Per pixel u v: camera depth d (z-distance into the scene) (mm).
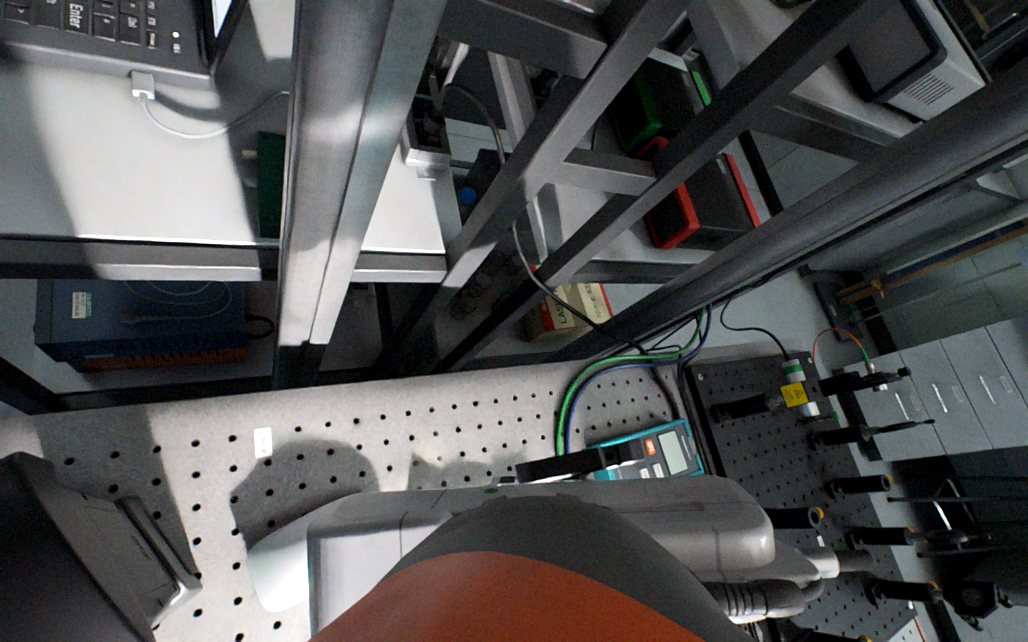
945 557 2459
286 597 356
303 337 455
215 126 481
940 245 2653
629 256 723
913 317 2775
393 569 103
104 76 446
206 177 458
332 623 70
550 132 359
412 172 581
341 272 340
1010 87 367
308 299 369
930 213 2223
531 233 1133
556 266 623
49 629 154
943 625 2205
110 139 429
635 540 103
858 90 527
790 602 153
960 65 493
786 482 685
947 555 2475
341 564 172
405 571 86
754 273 579
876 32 496
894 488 2463
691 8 421
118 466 350
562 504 118
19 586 154
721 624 66
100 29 436
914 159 425
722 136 412
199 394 791
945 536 619
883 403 2307
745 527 175
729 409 666
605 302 1210
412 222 554
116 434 356
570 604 56
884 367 2297
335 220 287
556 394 564
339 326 946
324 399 437
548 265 639
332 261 322
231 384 819
